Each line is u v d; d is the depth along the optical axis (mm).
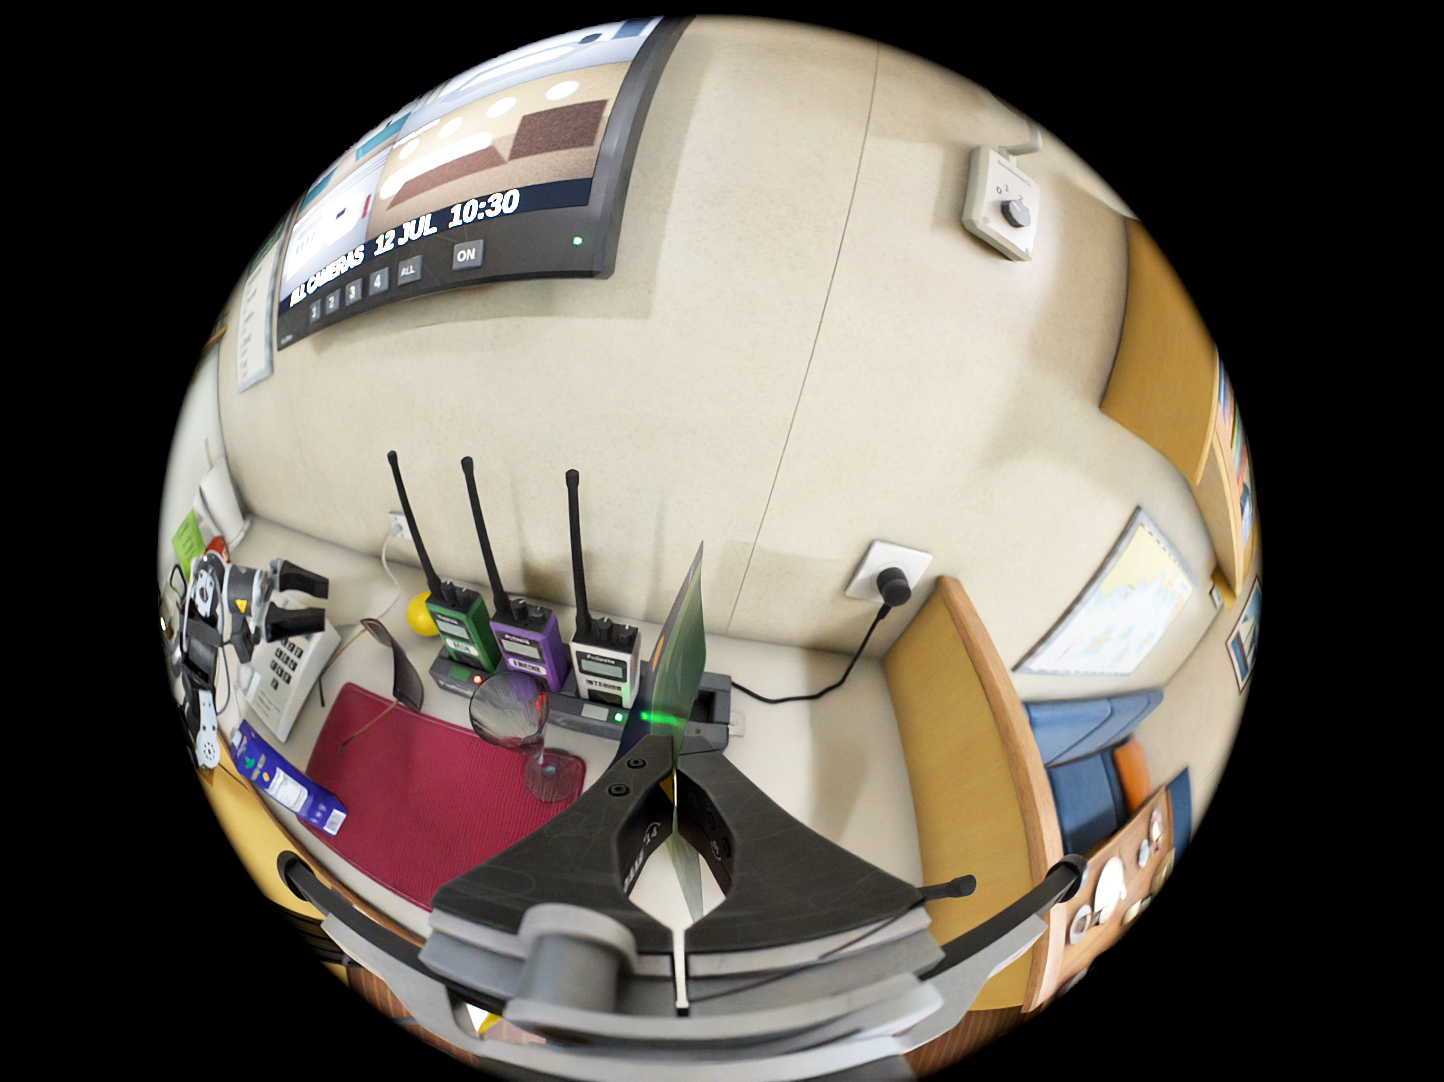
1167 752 504
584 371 285
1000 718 249
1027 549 360
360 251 117
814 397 288
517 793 283
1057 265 142
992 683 274
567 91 64
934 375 256
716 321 253
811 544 390
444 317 239
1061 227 106
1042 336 200
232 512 311
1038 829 155
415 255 142
